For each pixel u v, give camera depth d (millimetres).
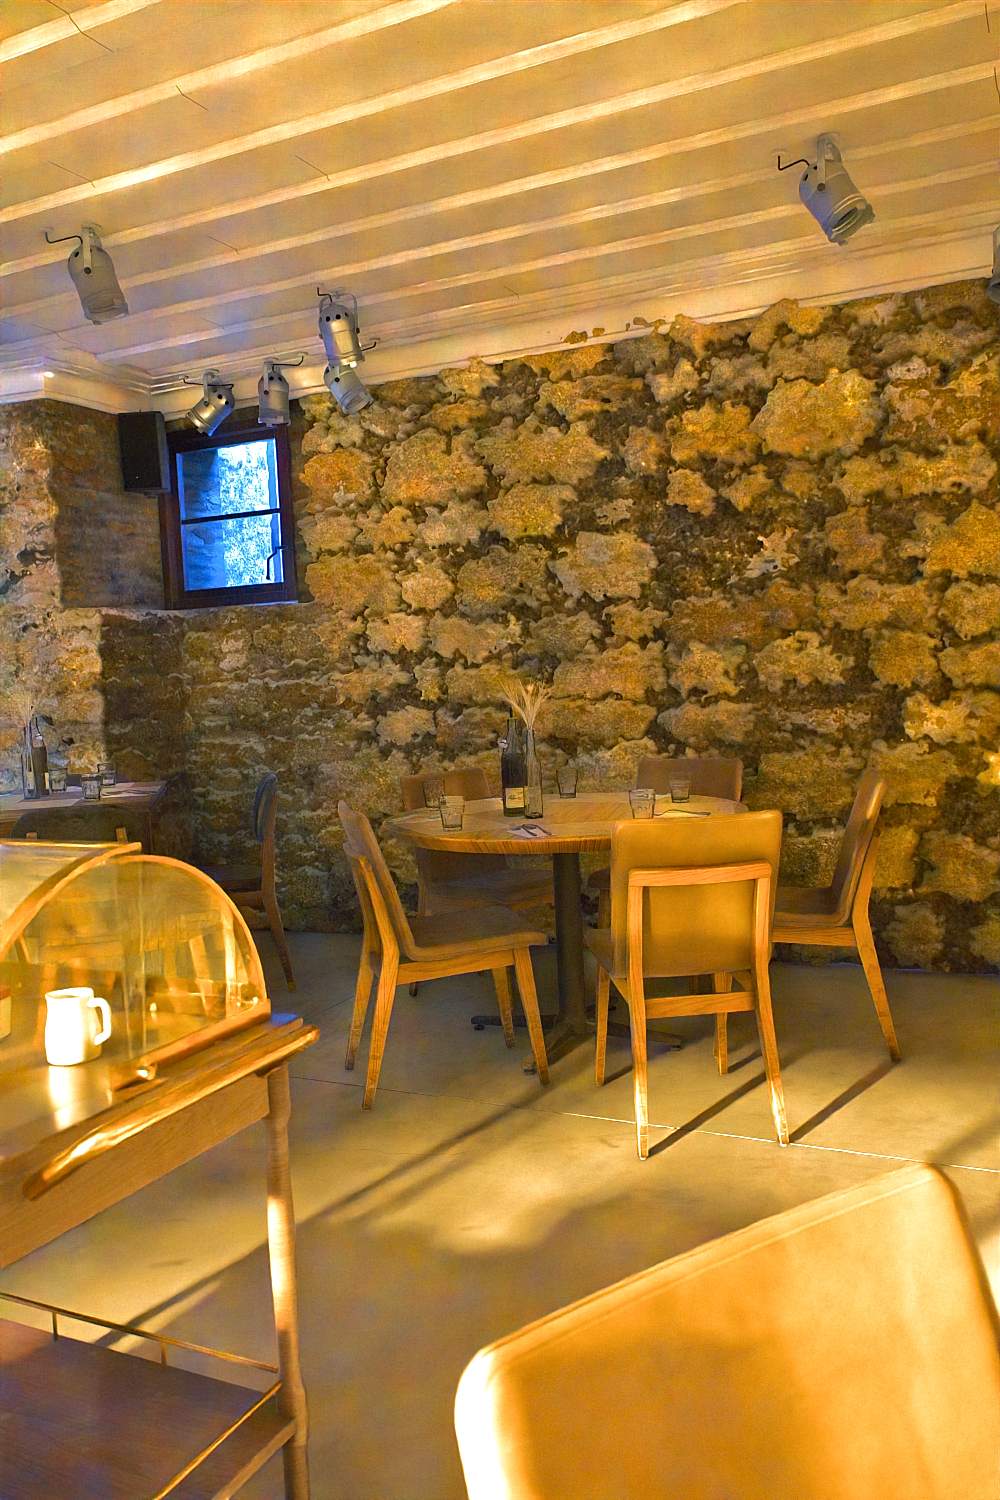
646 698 4928
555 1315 685
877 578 4450
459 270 4335
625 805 3938
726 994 2988
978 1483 784
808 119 3202
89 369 5317
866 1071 3440
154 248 3913
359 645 5522
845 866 3693
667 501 4760
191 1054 1329
